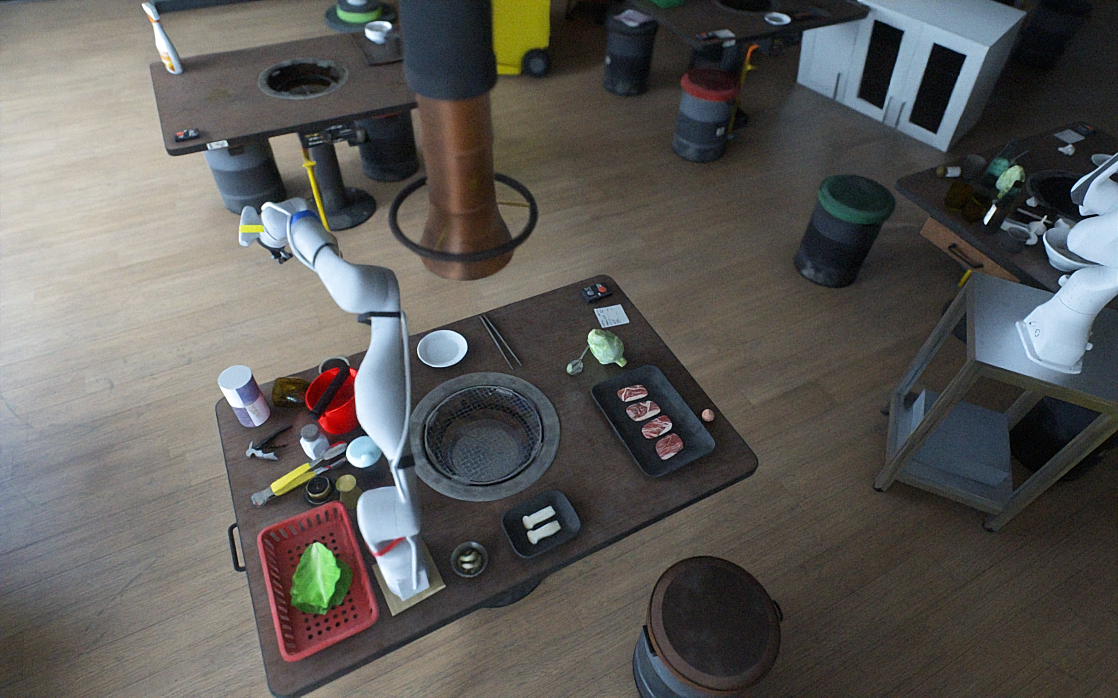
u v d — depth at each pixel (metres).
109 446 2.400
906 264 3.321
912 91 3.978
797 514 2.340
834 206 2.885
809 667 1.992
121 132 3.819
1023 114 4.476
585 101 4.319
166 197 3.421
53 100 4.028
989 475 2.246
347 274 1.179
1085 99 4.674
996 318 1.982
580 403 1.739
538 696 1.904
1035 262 2.234
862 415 2.655
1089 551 2.295
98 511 2.227
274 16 5.006
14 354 2.670
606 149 3.930
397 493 1.163
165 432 2.452
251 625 2.000
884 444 2.563
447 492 1.541
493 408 1.780
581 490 1.563
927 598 2.154
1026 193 2.521
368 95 2.805
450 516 1.502
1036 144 2.780
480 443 1.641
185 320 2.839
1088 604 2.165
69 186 3.447
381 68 2.978
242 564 2.126
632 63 4.223
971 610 2.134
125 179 3.510
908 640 2.060
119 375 2.621
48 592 2.039
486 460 1.737
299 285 3.017
